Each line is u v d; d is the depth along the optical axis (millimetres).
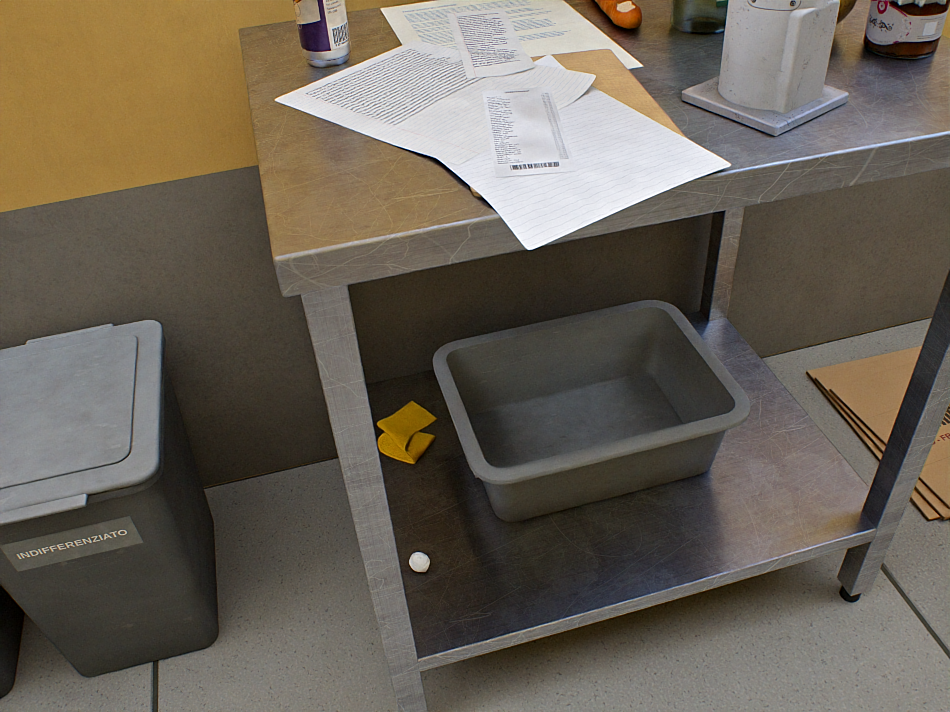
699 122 808
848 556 1301
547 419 1424
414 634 1126
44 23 1062
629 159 747
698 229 1562
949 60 900
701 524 1240
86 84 1122
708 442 1255
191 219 1282
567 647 1317
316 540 1509
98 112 1149
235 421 1546
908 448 1106
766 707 1220
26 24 1057
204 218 1287
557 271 1534
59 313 1317
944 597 1341
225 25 1125
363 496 876
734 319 1734
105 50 1103
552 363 1436
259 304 1407
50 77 1104
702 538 1220
